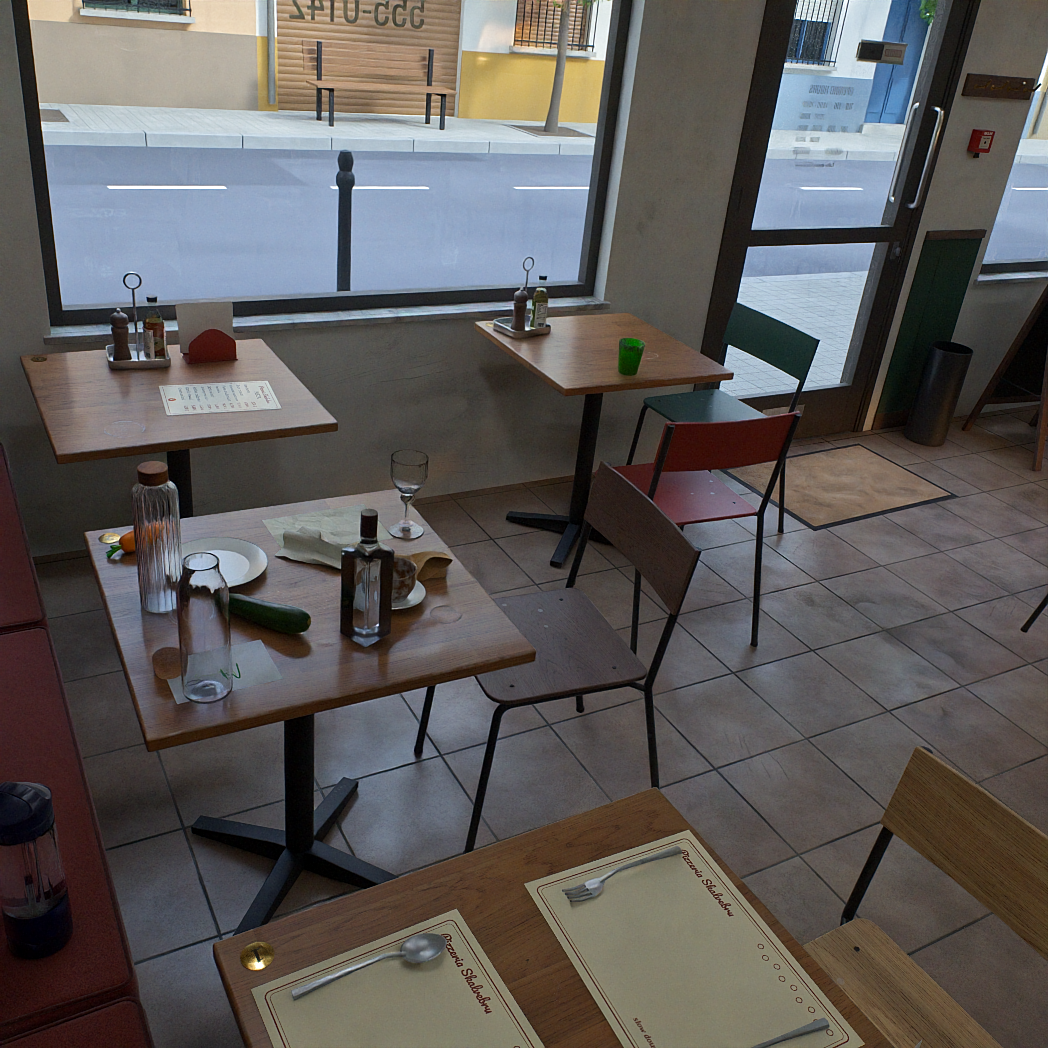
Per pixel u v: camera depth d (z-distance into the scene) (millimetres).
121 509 3472
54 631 3057
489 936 1348
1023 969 2323
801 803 2730
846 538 4118
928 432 5057
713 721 2999
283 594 2006
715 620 3482
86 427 2576
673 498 3234
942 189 4673
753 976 1334
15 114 2806
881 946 1768
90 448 2476
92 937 1626
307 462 3734
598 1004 1274
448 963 1305
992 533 4295
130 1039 1484
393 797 2597
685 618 3473
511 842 1497
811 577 3812
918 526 4282
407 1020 1229
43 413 2622
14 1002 1516
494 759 2760
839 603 3664
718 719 3009
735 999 1300
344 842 2450
